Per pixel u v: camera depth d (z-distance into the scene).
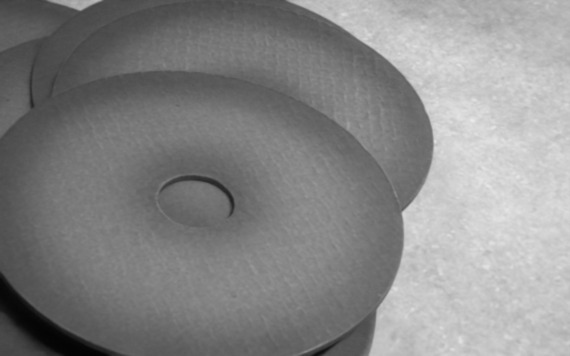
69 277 0.333
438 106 0.436
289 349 0.326
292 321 0.334
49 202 0.353
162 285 0.336
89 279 0.334
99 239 0.345
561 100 0.440
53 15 0.441
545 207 0.399
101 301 0.329
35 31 0.433
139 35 0.423
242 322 0.331
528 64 0.456
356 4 0.483
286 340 0.328
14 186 0.356
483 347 0.354
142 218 0.354
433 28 0.472
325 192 0.374
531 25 0.474
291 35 0.437
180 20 0.433
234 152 0.382
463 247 0.384
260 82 0.414
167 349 0.320
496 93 0.443
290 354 0.325
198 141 0.383
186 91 0.400
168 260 0.343
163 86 0.400
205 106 0.396
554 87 0.446
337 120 0.405
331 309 0.339
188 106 0.395
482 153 0.418
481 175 0.410
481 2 0.485
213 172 0.373
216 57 0.420
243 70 0.417
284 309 0.337
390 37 0.467
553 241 0.387
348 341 0.347
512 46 0.464
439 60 0.457
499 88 0.445
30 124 0.377
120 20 0.428
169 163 0.373
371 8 0.481
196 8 0.440
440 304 0.366
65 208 0.352
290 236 0.358
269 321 0.333
